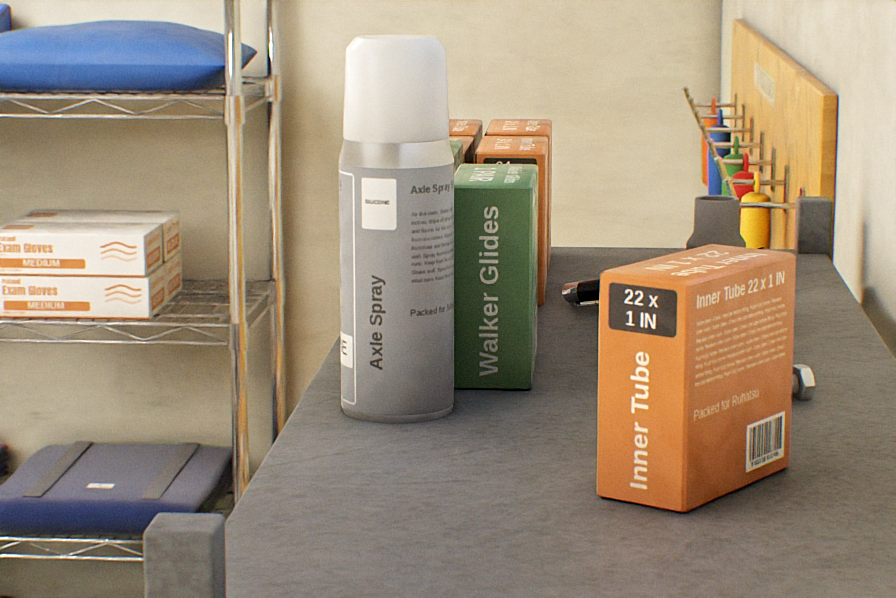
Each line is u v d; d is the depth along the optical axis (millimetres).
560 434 1022
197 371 3575
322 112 3478
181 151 3507
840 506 899
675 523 874
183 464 3403
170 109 3495
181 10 3464
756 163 2183
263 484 934
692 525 872
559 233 3487
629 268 902
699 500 896
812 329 1275
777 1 2340
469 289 1105
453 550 838
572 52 3431
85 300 3155
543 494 918
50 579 3663
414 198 1024
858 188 1592
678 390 879
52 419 3609
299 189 3504
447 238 1042
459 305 1107
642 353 887
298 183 3503
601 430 905
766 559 826
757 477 936
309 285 3533
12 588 3671
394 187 1022
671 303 874
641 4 3408
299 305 3541
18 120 3517
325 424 1042
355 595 783
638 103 3438
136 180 3521
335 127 3481
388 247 1028
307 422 1046
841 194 1703
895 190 1394
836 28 1754
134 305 3151
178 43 3119
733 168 2334
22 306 3163
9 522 3199
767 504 902
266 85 3425
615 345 895
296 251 3524
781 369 943
